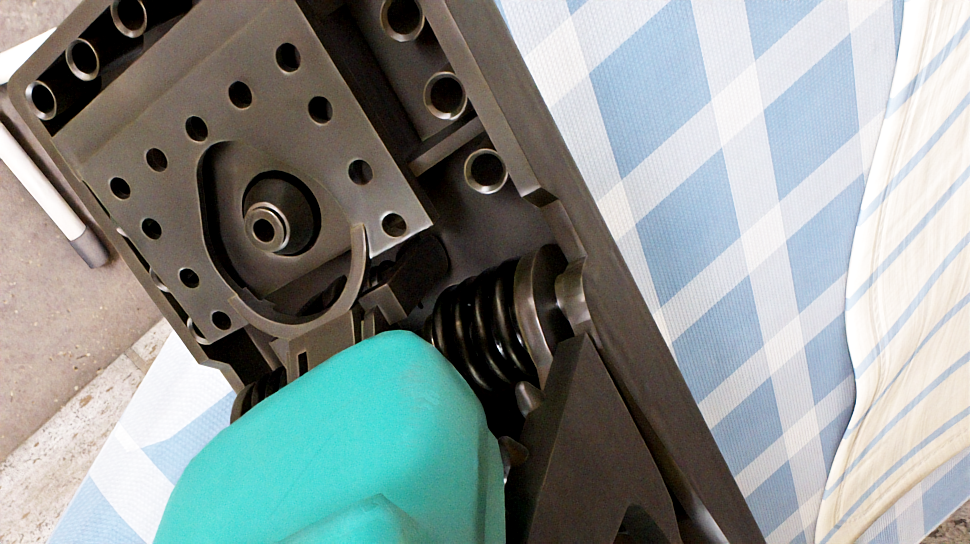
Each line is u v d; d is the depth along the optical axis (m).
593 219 0.093
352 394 0.069
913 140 0.286
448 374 0.068
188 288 0.103
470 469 0.062
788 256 0.290
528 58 0.214
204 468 0.079
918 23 0.262
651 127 0.241
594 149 0.236
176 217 0.098
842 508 0.382
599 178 0.241
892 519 0.409
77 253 1.071
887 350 0.331
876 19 0.257
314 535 0.052
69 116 0.108
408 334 0.071
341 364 0.074
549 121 0.090
